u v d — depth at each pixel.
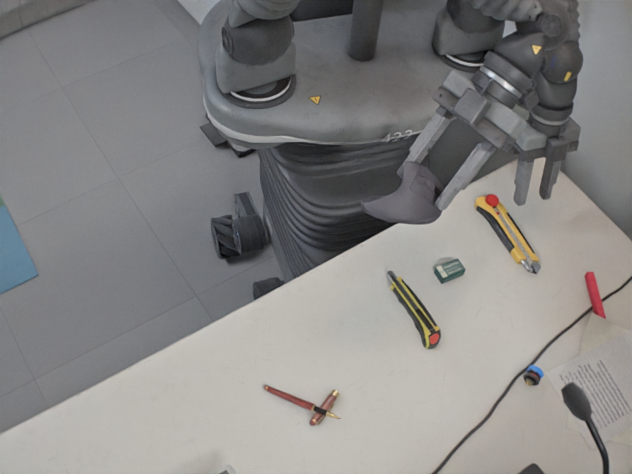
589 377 1.083
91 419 0.993
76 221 2.099
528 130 1.085
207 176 2.233
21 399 1.753
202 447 0.984
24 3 2.483
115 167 2.232
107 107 2.386
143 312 1.937
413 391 1.057
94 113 2.366
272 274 2.038
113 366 1.835
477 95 0.852
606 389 1.071
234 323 1.105
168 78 2.486
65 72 2.483
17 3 2.462
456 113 0.866
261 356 1.075
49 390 1.777
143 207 2.146
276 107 1.167
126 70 2.501
